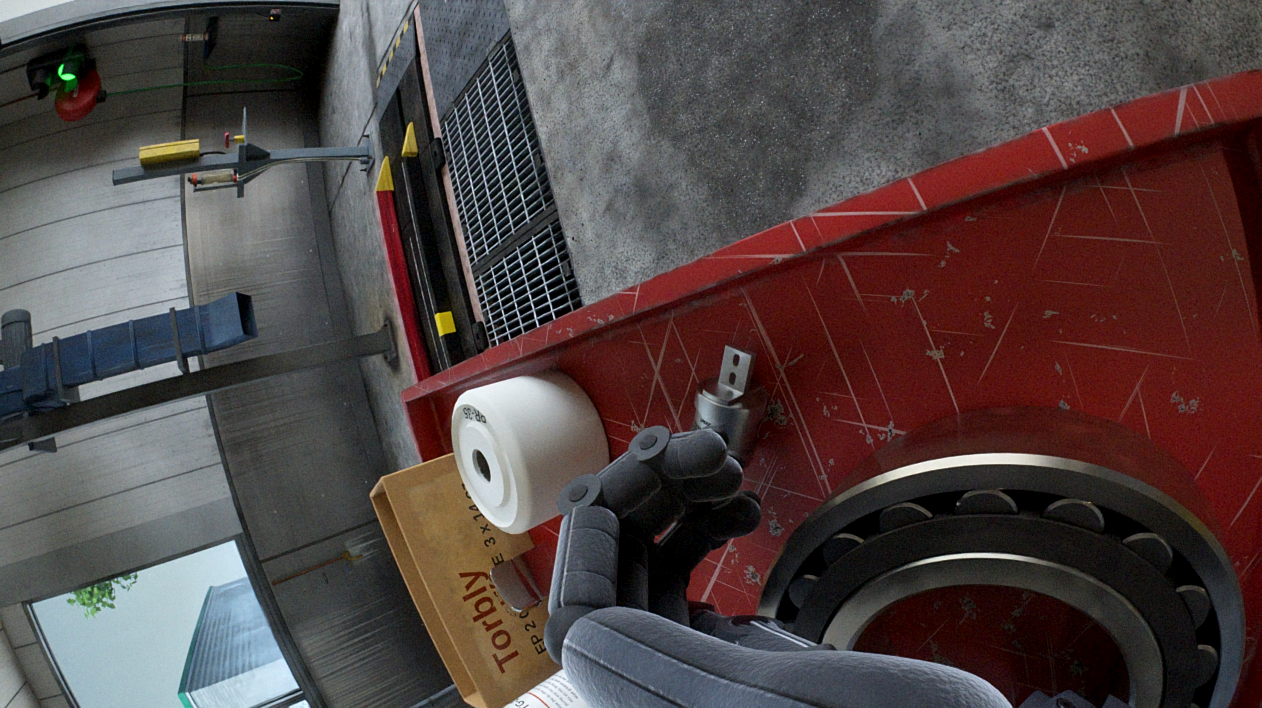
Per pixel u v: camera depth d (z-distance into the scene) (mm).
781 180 930
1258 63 242
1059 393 124
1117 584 83
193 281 2752
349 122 2787
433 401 473
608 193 1271
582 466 270
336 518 3244
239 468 2826
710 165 1037
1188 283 88
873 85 754
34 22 998
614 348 265
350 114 2753
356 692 3001
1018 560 103
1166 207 88
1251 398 74
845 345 175
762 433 210
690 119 1042
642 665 89
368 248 2823
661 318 236
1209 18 287
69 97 1634
